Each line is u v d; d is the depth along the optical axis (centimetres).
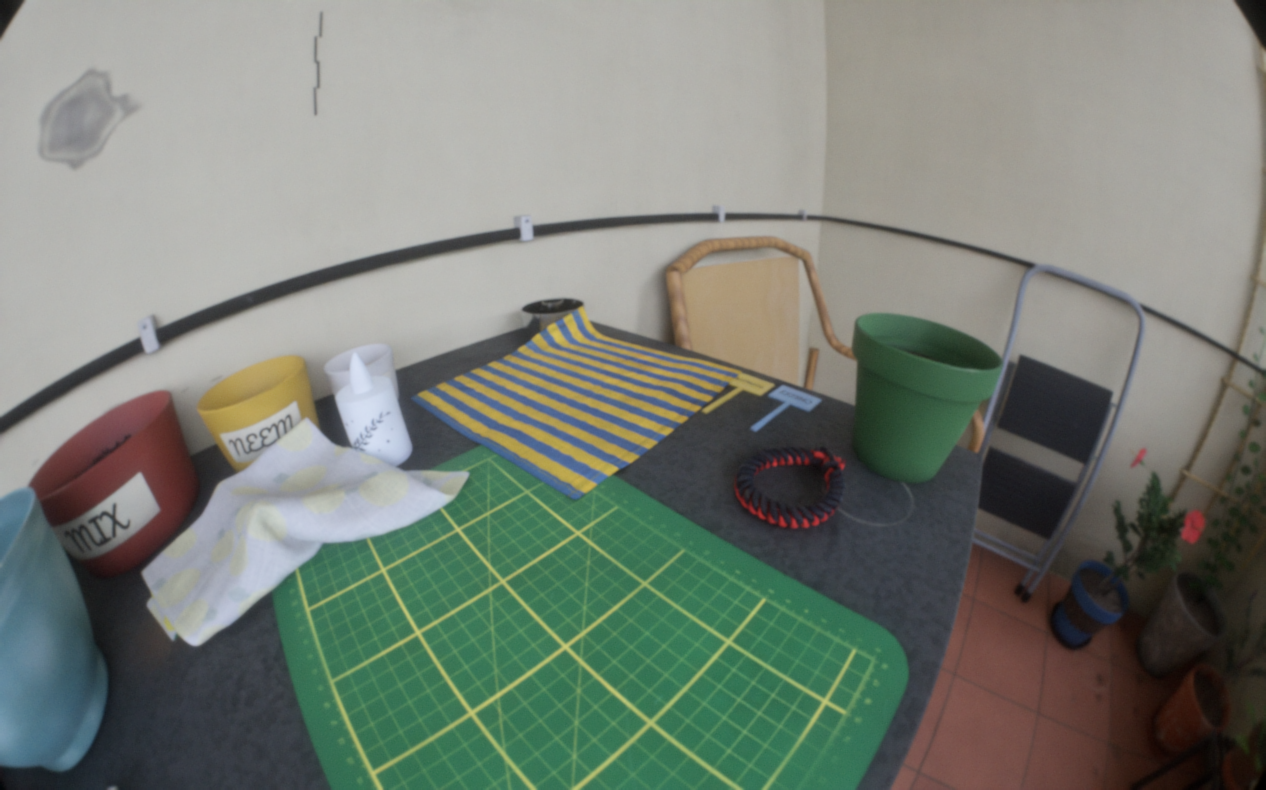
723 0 56.7
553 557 20.7
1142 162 38.6
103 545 12.6
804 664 14.7
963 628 83.8
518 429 31.7
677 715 13.2
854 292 120.3
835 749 11.1
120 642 10.1
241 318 29.5
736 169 78.2
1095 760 34.6
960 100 71.0
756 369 91.0
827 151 106.7
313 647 14.3
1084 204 57.6
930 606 16.3
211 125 19.9
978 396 19.4
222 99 19.4
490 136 42.0
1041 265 71.8
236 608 14.4
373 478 23.4
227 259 26.5
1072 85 44.7
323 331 36.8
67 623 5.6
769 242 84.0
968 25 57.0
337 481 24.1
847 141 100.8
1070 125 51.0
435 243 41.5
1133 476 63.8
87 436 16.7
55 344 13.4
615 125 53.8
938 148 82.5
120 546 13.9
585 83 47.4
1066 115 50.5
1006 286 83.9
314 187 30.6
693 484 26.2
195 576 15.6
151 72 12.2
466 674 14.6
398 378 42.1
